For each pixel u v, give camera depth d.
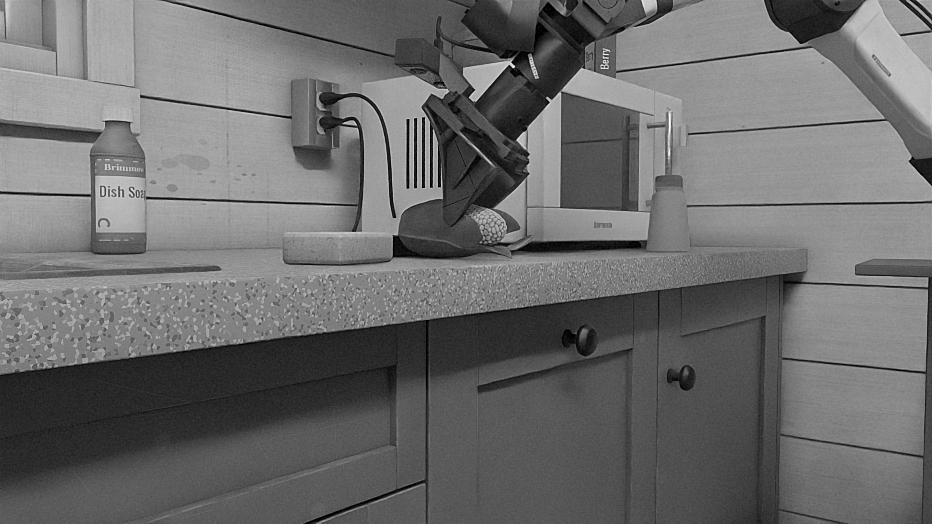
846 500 1.432
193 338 0.472
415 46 0.798
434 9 1.611
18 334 0.396
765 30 1.492
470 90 0.847
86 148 1.072
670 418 1.097
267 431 0.576
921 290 1.348
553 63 0.792
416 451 0.690
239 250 1.157
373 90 1.312
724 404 1.276
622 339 0.981
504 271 0.715
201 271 0.579
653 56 1.629
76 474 0.469
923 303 1.347
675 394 1.108
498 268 0.707
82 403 0.463
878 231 1.386
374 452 0.652
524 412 0.833
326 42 1.394
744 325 1.336
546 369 0.863
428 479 0.705
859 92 1.398
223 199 1.241
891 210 1.373
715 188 1.559
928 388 0.915
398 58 0.804
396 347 0.668
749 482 1.378
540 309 0.836
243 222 1.270
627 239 1.318
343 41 1.423
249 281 0.502
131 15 1.097
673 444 1.108
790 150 1.472
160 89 1.153
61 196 1.049
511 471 0.817
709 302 1.194
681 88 1.595
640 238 1.354
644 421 1.035
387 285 0.599
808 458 1.469
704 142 1.570
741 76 1.522
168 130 1.165
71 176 1.058
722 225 1.553
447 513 0.726
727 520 1.301
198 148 1.204
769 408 1.425
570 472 0.909
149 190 1.144
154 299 0.452
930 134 0.883
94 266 0.650
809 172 1.452
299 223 1.358
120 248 0.951
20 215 1.009
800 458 1.478
